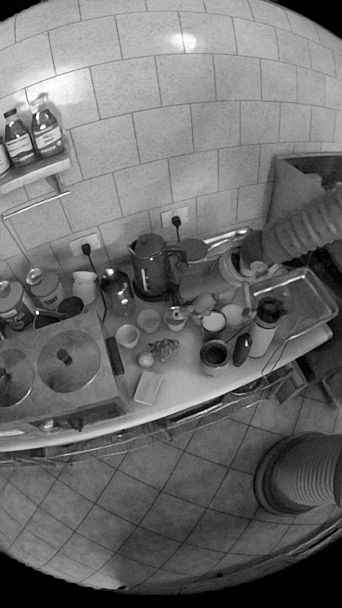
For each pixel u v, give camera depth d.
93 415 0.672
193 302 0.675
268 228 0.459
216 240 1.238
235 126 0.875
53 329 0.753
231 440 1.434
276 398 1.559
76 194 0.901
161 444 1.474
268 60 0.659
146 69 0.635
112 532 1.074
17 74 0.501
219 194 1.101
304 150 1.032
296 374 1.298
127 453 1.452
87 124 0.727
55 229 0.973
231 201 1.148
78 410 0.620
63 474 1.358
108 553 0.943
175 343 0.822
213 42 0.586
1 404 0.601
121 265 1.206
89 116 0.708
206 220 1.187
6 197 0.801
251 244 0.495
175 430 1.525
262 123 0.886
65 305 0.968
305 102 0.829
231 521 1.066
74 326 0.753
